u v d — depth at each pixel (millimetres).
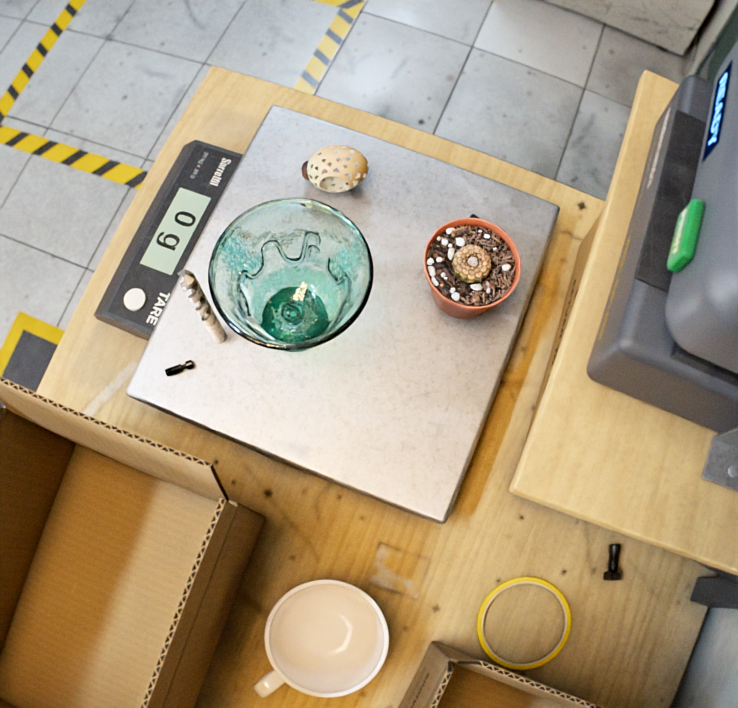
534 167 1770
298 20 1874
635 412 456
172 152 792
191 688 595
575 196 785
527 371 737
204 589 506
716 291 313
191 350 684
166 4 1892
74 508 693
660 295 396
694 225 343
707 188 353
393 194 724
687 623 675
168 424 720
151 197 779
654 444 451
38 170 1760
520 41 1868
